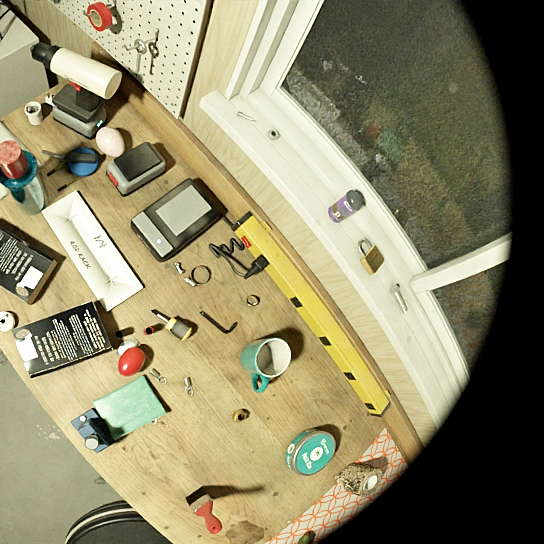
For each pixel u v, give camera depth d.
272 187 0.642
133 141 0.878
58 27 1.055
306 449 0.540
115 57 0.821
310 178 0.550
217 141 0.721
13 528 1.128
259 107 0.588
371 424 0.579
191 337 0.702
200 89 0.663
